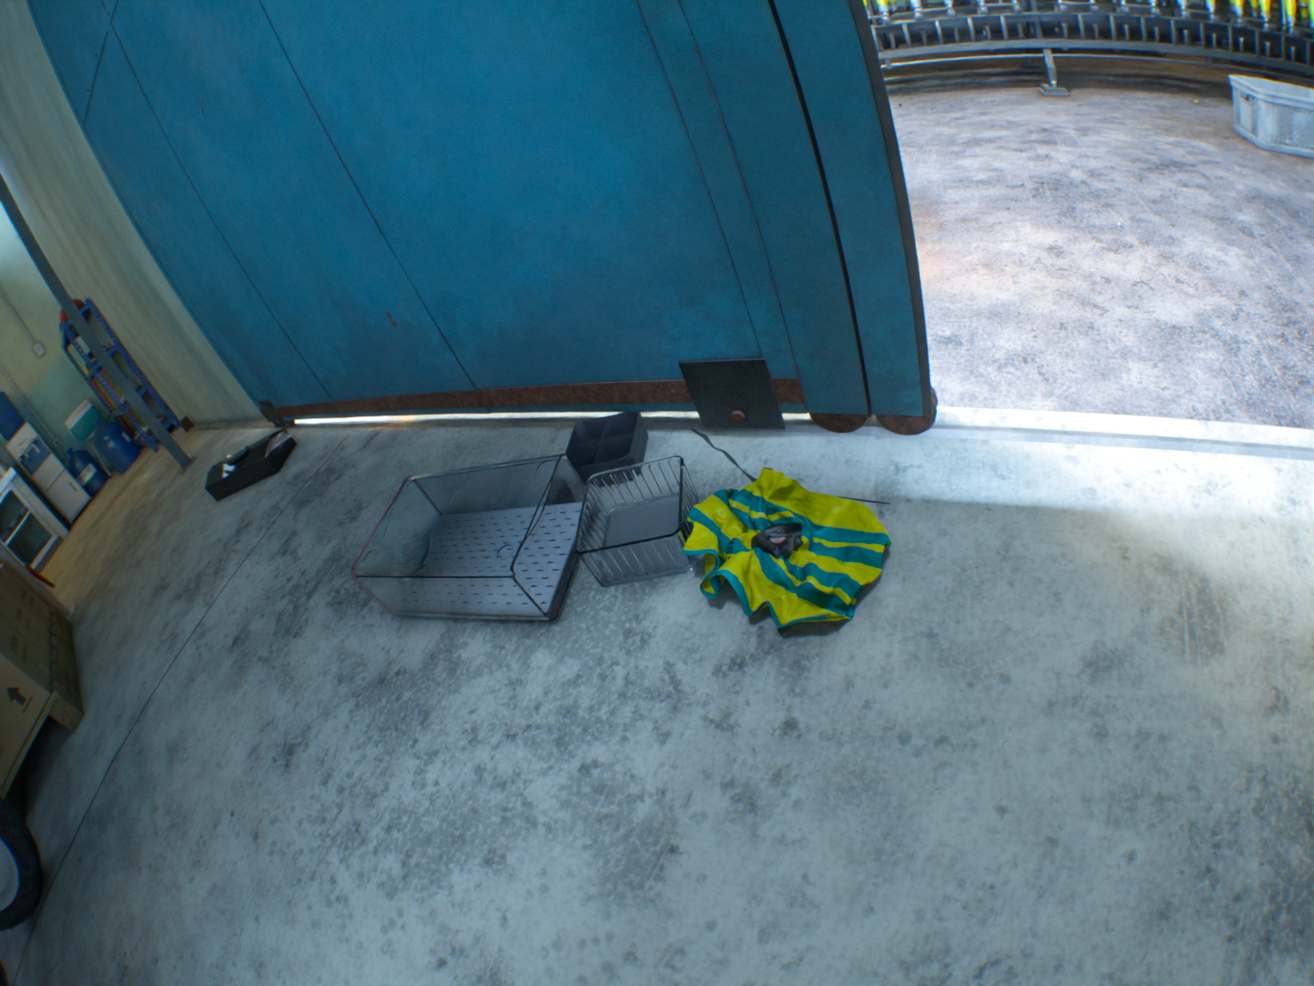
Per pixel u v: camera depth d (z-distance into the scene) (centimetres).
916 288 61.0
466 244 83.8
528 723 65.9
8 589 117.7
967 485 68.8
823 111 50.2
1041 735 43.9
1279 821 24.7
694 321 78.5
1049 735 43.5
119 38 66.9
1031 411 73.1
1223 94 160.1
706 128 56.5
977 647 53.4
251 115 76.6
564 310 86.7
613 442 95.5
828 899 40.9
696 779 54.4
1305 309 60.5
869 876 41.2
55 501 299.5
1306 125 88.1
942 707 50.5
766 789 51.2
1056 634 50.3
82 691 113.7
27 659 95.4
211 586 122.8
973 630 55.0
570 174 67.8
